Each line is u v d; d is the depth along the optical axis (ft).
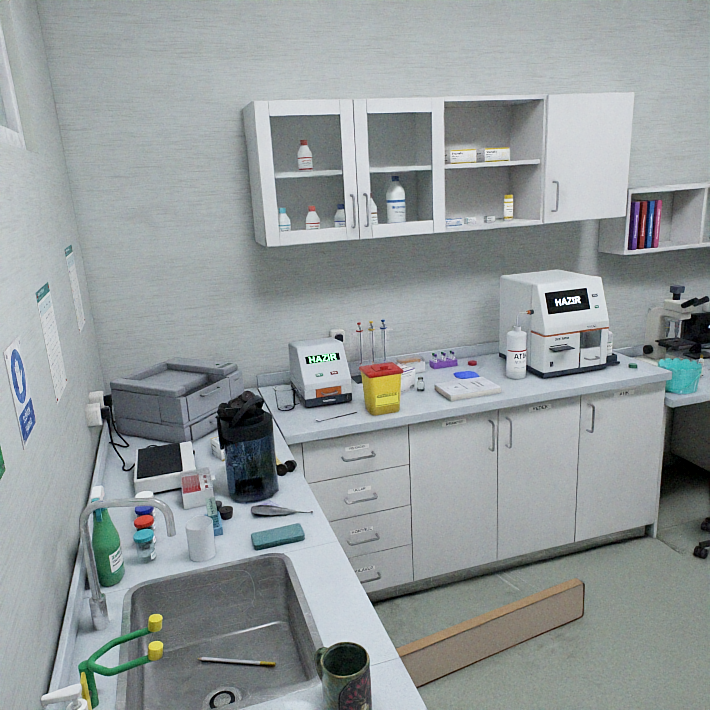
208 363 8.622
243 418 6.137
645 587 9.292
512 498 9.308
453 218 9.541
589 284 9.501
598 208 9.795
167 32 8.317
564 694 7.501
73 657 4.346
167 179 8.745
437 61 9.475
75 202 8.476
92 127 8.322
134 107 8.411
